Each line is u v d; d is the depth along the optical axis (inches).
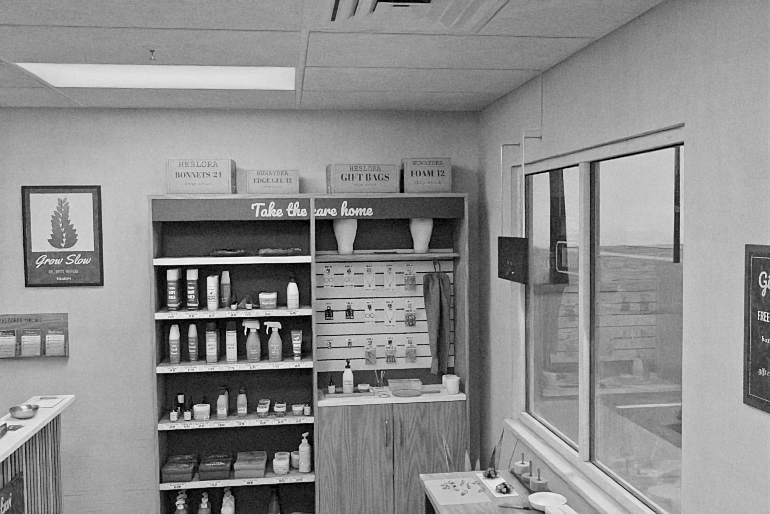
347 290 183.79
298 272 182.36
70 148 174.90
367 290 183.53
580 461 128.80
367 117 183.83
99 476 179.36
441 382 188.49
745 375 78.44
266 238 180.94
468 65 132.06
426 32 109.78
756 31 76.71
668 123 94.61
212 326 169.52
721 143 83.22
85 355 177.58
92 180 175.90
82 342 177.35
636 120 103.19
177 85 147.98
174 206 165.48
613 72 110.09
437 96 164.24
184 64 129.19
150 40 111.59
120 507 180.37
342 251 177.93
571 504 129.73
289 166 181.86
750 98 77.90
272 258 168.73
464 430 176.68
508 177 162.78
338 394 174.76
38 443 138.37
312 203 169.35
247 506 183.44
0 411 175.62
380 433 174.01
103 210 176.55
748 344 77.80
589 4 95.62
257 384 182.34
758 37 76.41
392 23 104.29
